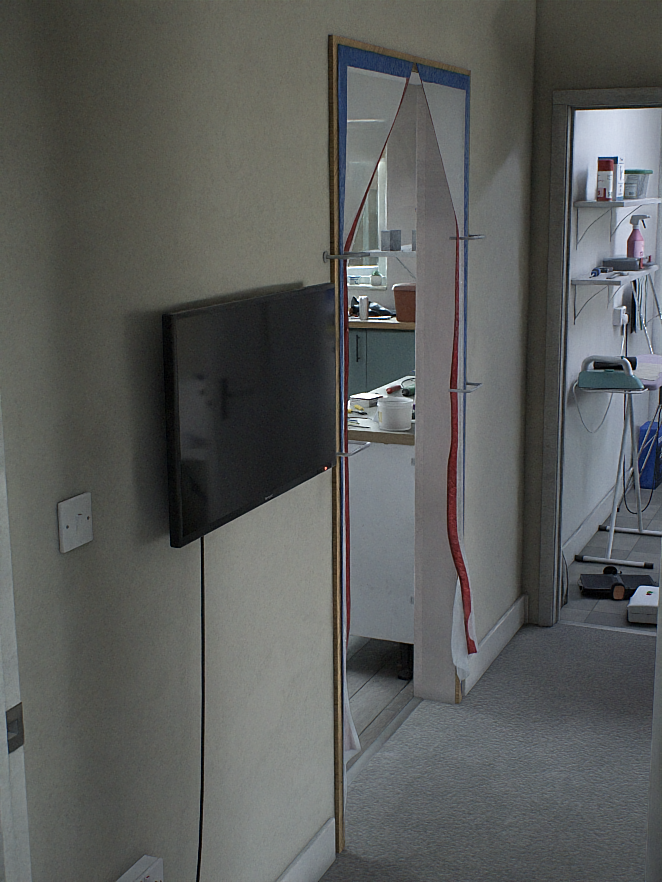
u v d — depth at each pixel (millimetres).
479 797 3584
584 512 6028
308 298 2689
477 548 4341
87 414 2090
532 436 4837
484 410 4293
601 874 3181
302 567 2961
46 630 2028
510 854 3280
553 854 3278
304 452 2730
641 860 3245
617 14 4410
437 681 4237
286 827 2988
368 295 8221
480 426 4263
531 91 4550
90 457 2108
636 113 6507
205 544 2507
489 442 4382
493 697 4276
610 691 4316
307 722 3059
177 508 2243
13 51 1843
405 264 8074
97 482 2133
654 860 1425
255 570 2727
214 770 2617
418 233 3957
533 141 4616
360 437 4291
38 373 1957
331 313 2811
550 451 4805
